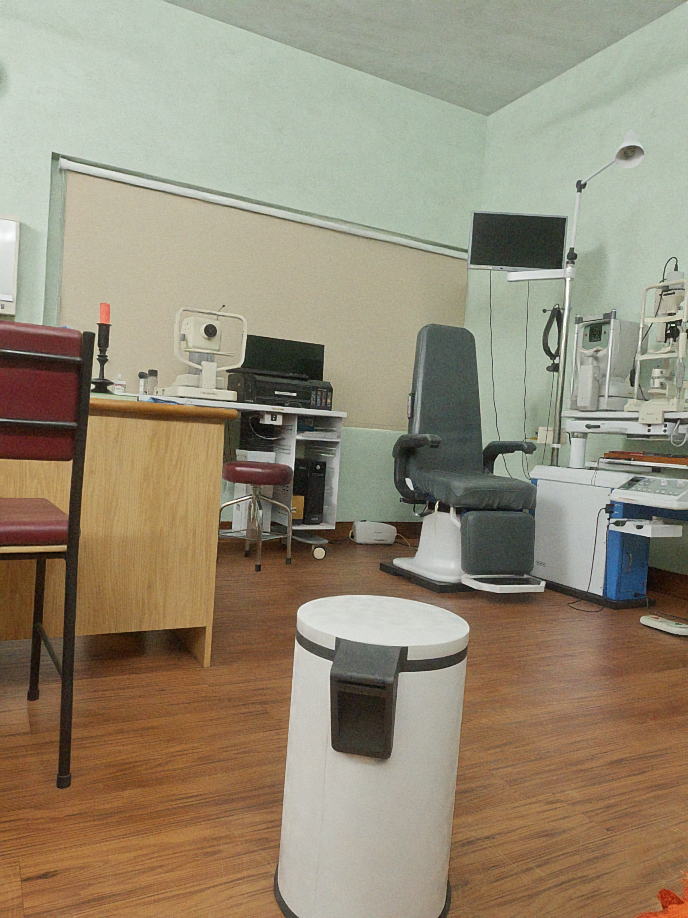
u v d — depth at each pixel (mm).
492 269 3723
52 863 1074
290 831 993
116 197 3871
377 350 4727
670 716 1860
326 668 941
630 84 3848
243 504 3823
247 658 2095
